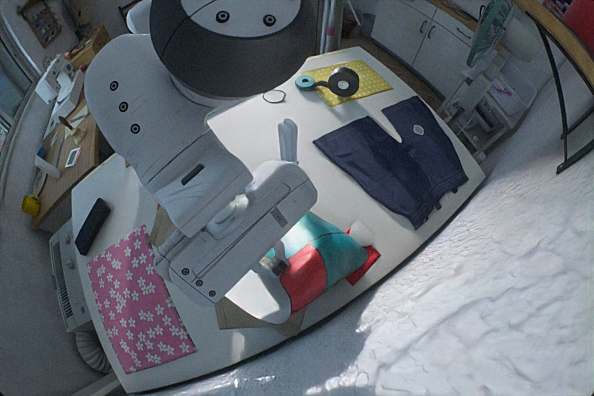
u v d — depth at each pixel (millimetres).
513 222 172
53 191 507
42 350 230
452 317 133
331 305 361
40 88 419
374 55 1873
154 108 133
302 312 355
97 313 325
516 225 160
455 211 426
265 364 283
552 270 65
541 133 282
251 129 500
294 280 249
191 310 352
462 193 442
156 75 133
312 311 357
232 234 217
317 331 333
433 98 1662
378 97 548
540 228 111
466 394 53
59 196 499
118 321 320
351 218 421
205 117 174
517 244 133
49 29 519
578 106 119
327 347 242
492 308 100
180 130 152
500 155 578
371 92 550
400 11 1360
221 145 168
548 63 614
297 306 225
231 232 216
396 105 533
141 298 346
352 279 375
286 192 244
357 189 444
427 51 1428
